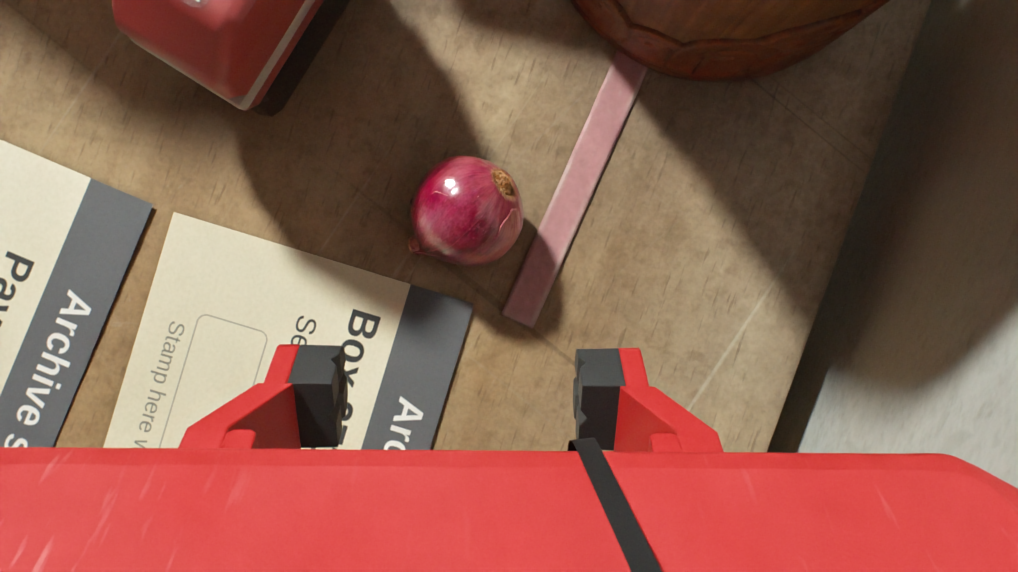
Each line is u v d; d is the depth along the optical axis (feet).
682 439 0.583
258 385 0.627
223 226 1.005
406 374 1.008
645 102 1.012
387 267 1.009
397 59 1.006
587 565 0.459
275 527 0.475
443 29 1.007
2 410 0.998
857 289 1.067
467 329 1.011
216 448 0.535
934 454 0.542
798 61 0.974
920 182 0.999
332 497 0.495
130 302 1.004
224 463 0.515
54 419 1.002
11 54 0.999
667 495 0.503
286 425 0.637
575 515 0.488
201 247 1.001
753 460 0.532
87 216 0.996
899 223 1.015
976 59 0.970
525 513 0.488
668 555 0.466
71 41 1.000
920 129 1.053
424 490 0.501
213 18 0.751
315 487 0.501
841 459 0.535
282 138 1.005
